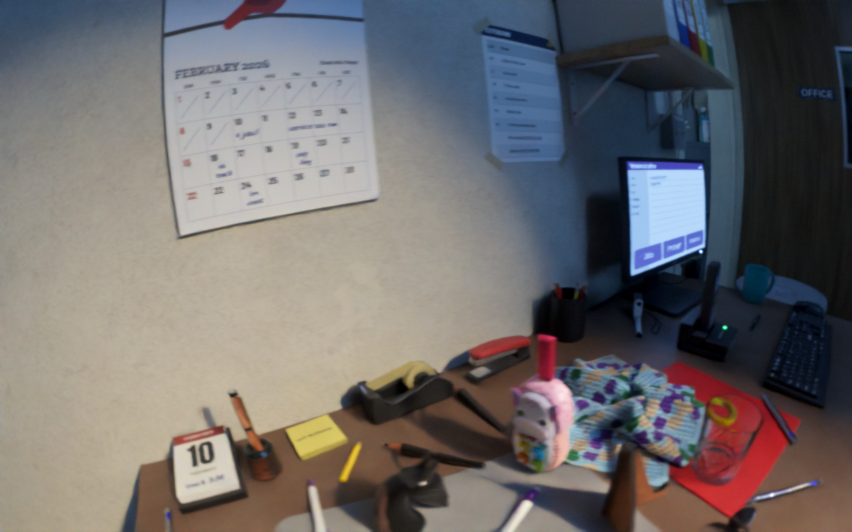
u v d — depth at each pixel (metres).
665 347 0.702
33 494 0.346
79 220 0.371
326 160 0.531
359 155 0.555
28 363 0.346
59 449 0.380
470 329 0.752
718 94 1.633
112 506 0.436
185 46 0.387
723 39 1.460
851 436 0.296
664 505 0.345
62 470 0.383
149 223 0.428
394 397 0.636
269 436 0.560
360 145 0.552
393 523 0.359
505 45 0.656
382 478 0.469
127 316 0.431
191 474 0.420
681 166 0.863
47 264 0.352
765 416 0.423
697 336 0.641
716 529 0.284
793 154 1.307
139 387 0.453
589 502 0.381
